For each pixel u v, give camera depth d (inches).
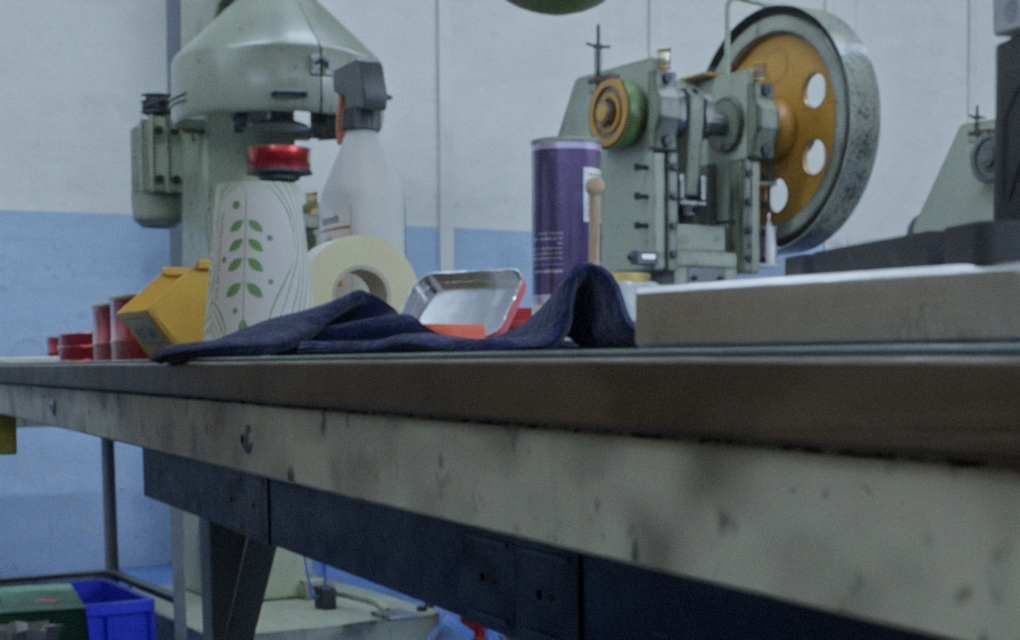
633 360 14.35
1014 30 15.73
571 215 53.03
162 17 217.24
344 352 30.18
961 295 12.93
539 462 16.92
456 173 245.57
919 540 11.23
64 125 211.11
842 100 189.91
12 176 207.88
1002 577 10.46
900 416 10.88
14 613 80.31
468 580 42.11
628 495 15.15
